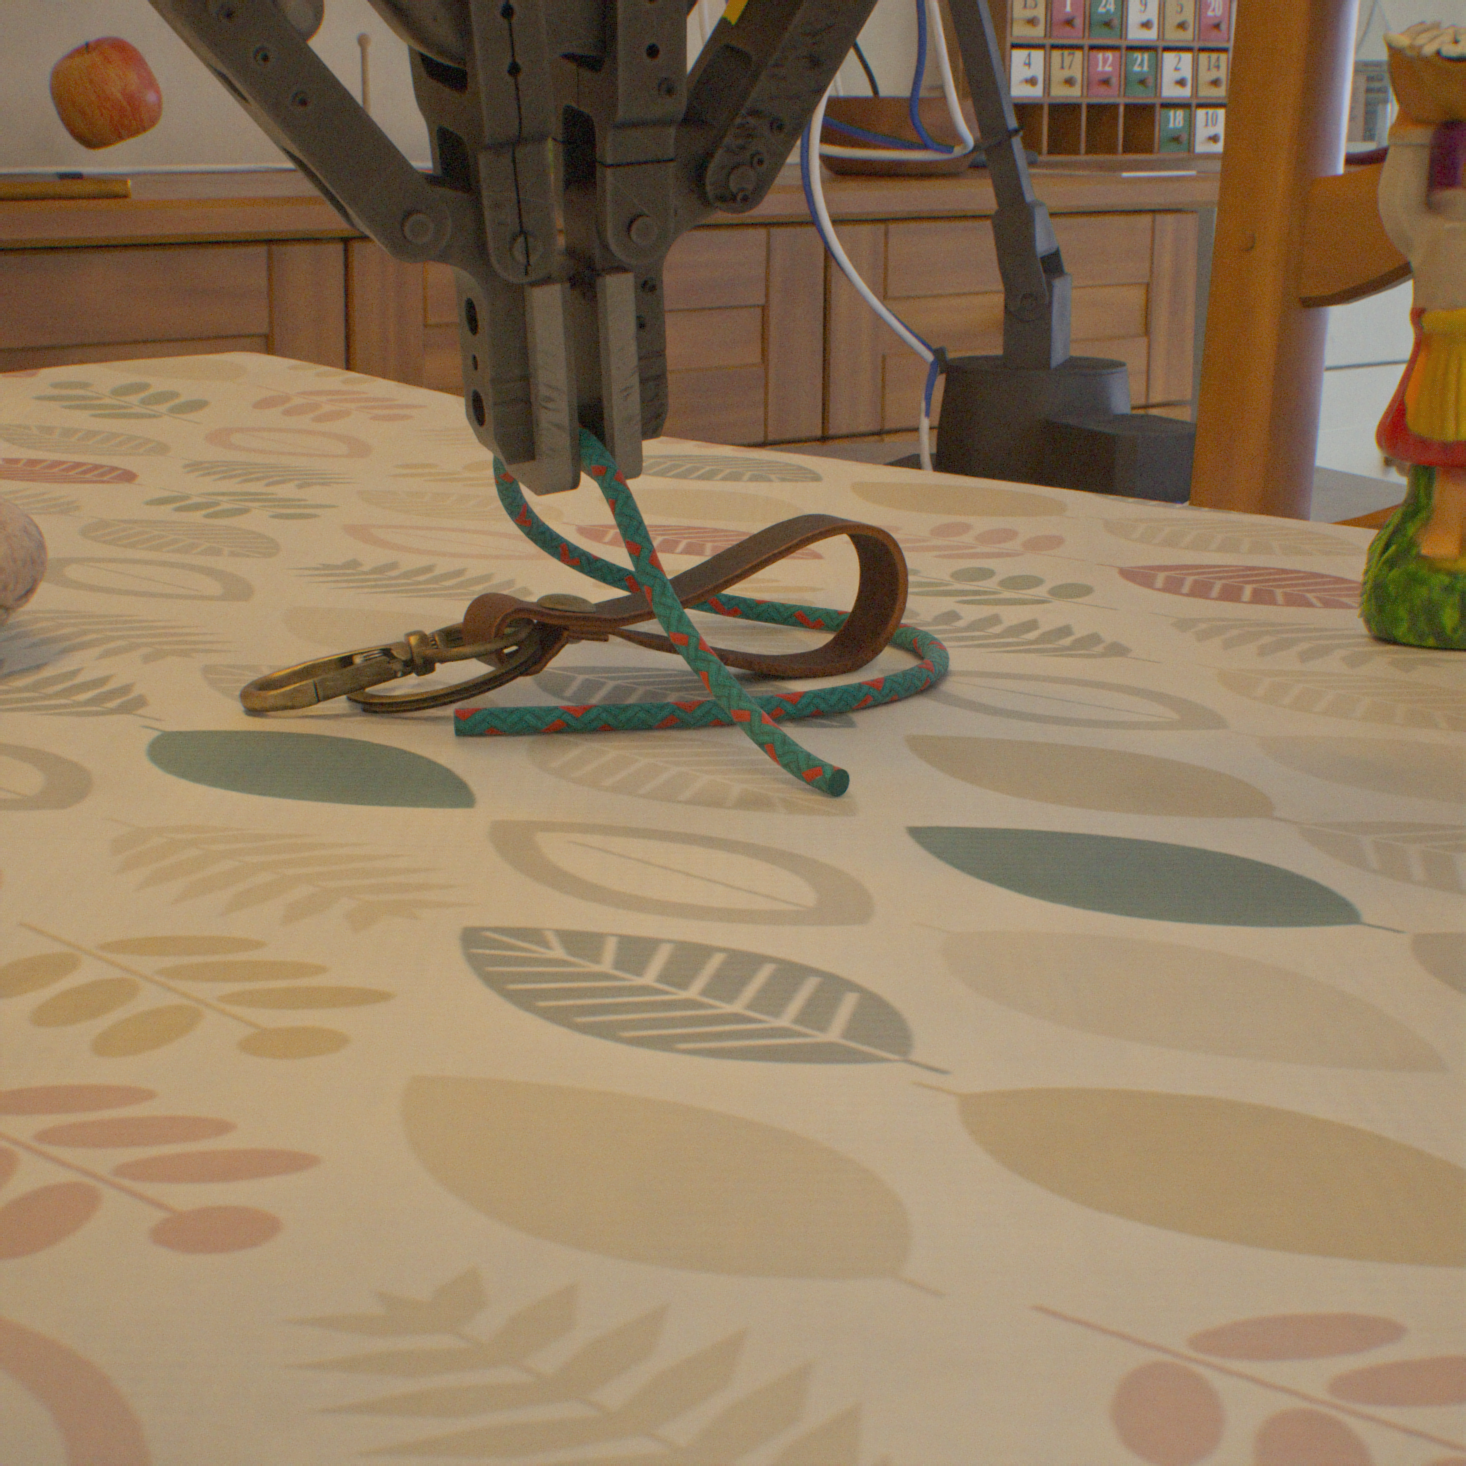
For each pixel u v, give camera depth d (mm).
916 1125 325
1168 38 3108
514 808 463
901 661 581
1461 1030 360
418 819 456
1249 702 547
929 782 483
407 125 2620
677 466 850
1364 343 2925
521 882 421
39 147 2390
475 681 524
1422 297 594
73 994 368
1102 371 2075
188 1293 279
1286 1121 328
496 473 570
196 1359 265
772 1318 275
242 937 393
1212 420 1115
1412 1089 339
